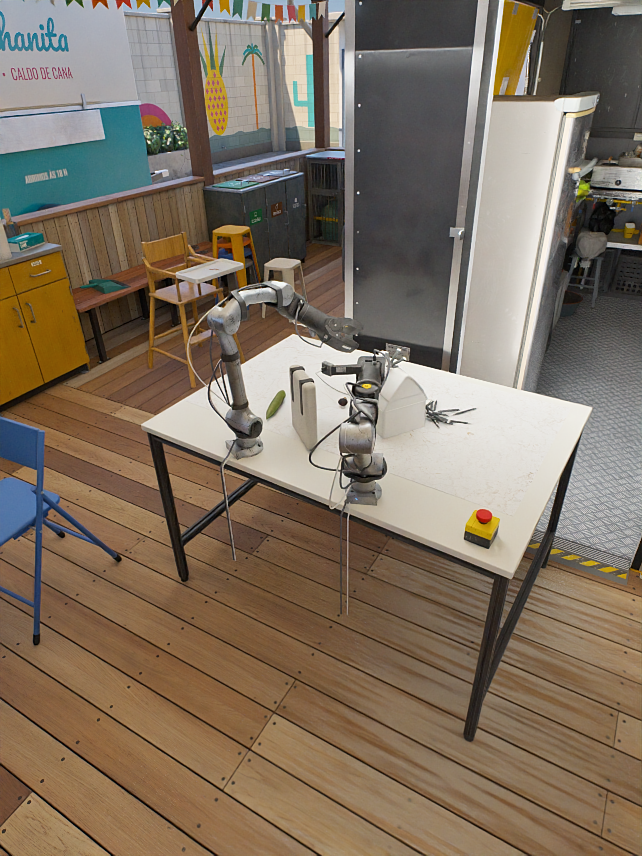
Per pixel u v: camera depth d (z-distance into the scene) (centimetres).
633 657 205.2
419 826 161.1
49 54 576.3
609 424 337.0
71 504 284.9
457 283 219.7
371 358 167.7
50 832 161.7
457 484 167.0
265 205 538.1
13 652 214.1
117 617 225.2
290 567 245.8
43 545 260.5
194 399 213.5
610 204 484.0
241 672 203.5
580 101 223.2
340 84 1096.8
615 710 188.6
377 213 222.6
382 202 219.5
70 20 588.3
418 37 186.9
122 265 468.7
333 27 623.5
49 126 593.4
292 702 193.5
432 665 204.4
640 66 468.6
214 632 218.3
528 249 257.3
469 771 173.3
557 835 158.5
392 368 181.6
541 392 371.1
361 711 190.3
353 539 259.5
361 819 162.9
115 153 679.7
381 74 197.9
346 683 199.0
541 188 243.0
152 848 157.9
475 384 218.8
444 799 166.9
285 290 169.4
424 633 215.8
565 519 267.9
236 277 471.0
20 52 549.9
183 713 190.9
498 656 182.3
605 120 497.4
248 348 439.4
